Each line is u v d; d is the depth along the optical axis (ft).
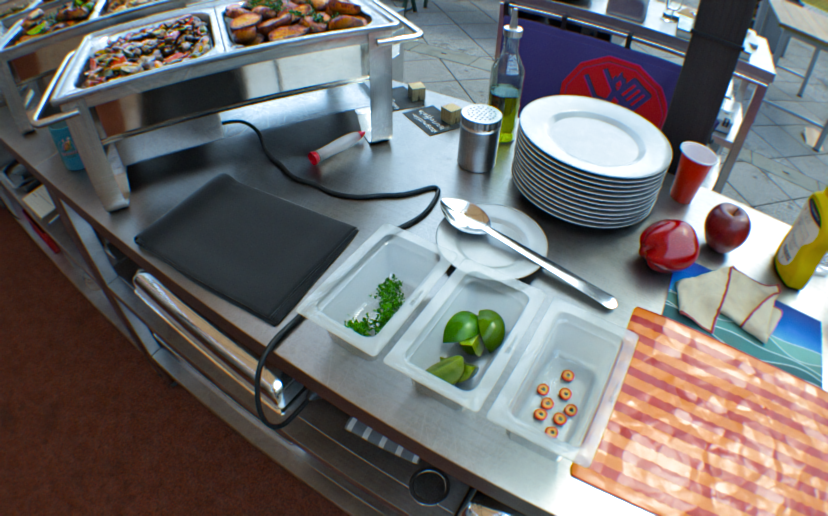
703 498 1.366
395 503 2.481
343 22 2.332
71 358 4.903
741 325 1.865
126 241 2.241
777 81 12.241
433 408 1.661
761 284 2.092
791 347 1.800
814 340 1.821
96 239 3.324
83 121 1.977
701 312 1.949
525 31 6.375
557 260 2.198
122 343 5.119
